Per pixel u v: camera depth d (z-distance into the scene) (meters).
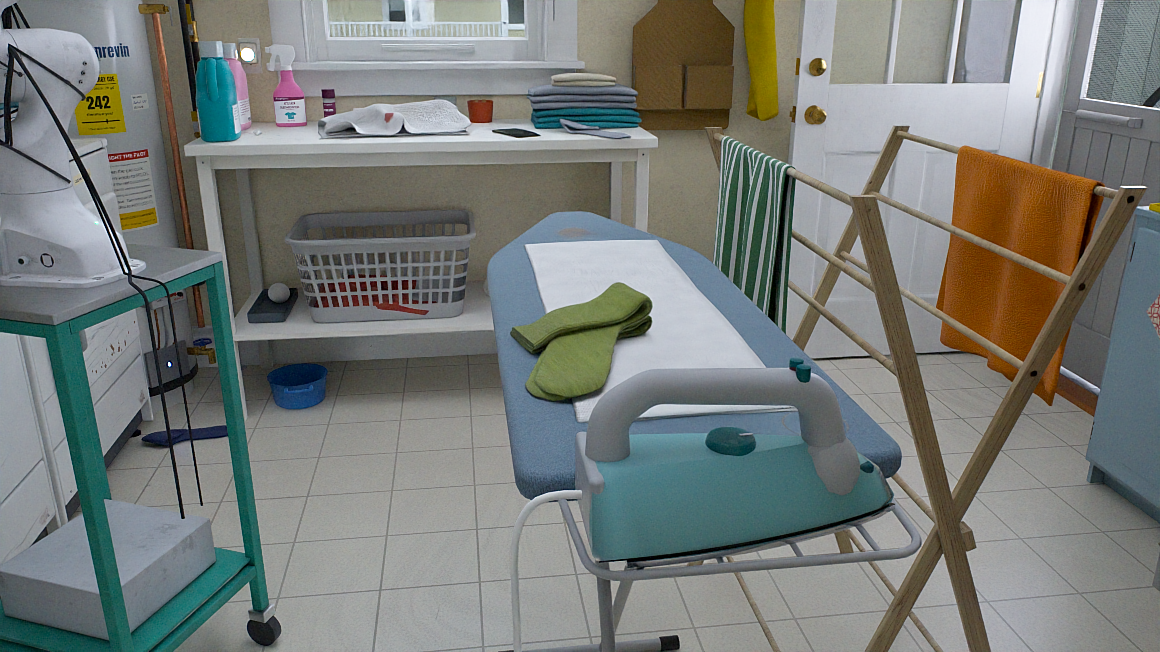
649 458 0.726
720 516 0.718
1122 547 2.266
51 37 1.413
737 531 0.725
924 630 1.769
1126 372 2.356
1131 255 2.349
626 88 2.968
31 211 1.431
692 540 0.716
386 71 3.114
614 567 2.178
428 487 2.537
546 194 3.353
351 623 1.977
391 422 2.932
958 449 2.767
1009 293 1.468
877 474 0.778
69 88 1.435
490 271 1.451
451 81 3.155
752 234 1.577
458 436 2.838
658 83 3.198
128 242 2.792
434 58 3.163
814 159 3.179
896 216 3.296
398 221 3.208
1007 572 2.164
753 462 0.731
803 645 1.914
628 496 0.701
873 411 3.025
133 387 2.720
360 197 3.261
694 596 2.072
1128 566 2.189
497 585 2.108
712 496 0.715
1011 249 1.469
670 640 1.888
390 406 3.049
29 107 1.428
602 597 1.401
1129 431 2.355
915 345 3.487
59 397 1.350
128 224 2.778
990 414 3.006
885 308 1.222
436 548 2.251
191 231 3.218
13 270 1.455
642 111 3.261
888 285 1.211
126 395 2.661
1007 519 2.389
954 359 3.476
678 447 0.744
